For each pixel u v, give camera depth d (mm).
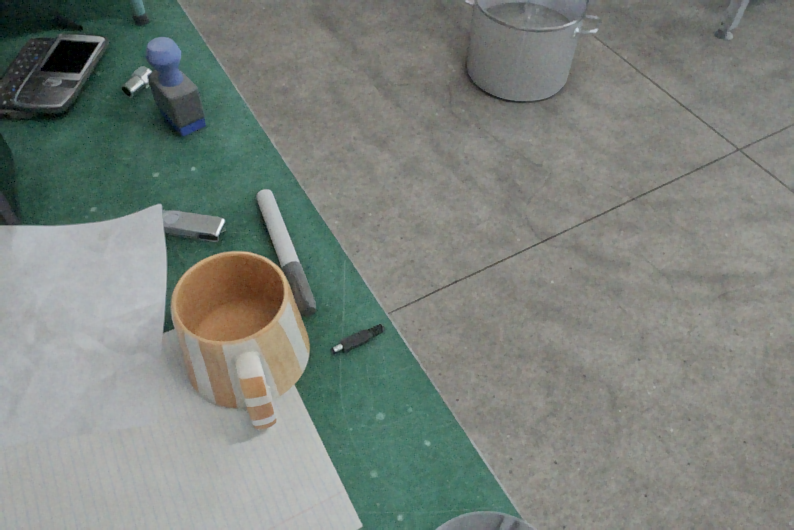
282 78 2021
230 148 656
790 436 1341
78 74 693
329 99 1965
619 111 1971
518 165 1813
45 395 484
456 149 1846
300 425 476
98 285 548
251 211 605
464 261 1598
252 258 475
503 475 1273
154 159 643
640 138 1898
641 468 1290
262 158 648
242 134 669
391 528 434
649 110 1979
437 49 2140
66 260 563
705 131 1926
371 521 437
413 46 2146
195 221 578
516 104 1977
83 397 484
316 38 2157
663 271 1597
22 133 660
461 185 1759
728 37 2222
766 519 1236
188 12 2228
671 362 1440
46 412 476
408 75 2050
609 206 1727
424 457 465
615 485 1267
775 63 2148
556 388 1393
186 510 437
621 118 1951
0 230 568
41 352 507
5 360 501
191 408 482
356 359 512
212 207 606
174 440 467
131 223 584
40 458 456
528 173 1795
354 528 433
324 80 2021
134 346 512
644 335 1482
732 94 2039
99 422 473
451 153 1835
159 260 563
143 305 537
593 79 2065
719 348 1466
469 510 443
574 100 1997
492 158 1827
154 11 802
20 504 436
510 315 1504
